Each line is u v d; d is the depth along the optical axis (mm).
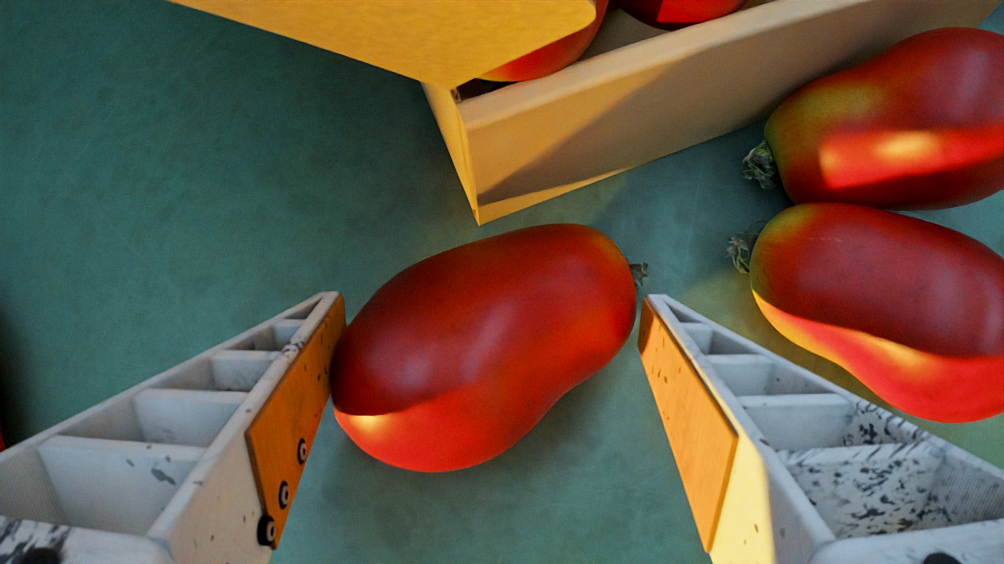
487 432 112
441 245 163
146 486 73
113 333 157
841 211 132
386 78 174
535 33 83
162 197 166
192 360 97
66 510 75
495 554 145
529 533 146
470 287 114
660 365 118
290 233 164
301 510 147
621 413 152
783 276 134
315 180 167
